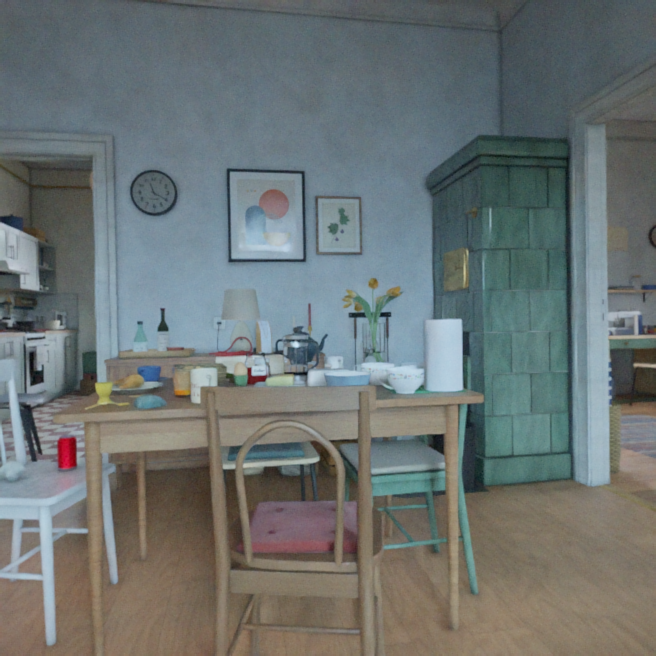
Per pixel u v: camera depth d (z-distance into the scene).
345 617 1.714
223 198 3.550
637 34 2.581
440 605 1.775
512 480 3.041
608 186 6.299
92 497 1.439
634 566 2.025
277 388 1.080
